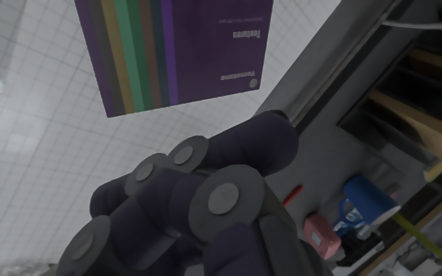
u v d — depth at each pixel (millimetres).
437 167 930
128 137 238
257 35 215
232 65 222
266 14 207
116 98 192
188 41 191
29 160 208
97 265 68
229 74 226
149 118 237
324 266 79
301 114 313
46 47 169
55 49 172
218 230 52
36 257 274
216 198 59
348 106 453
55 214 252
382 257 1863
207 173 70
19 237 249
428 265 2154
